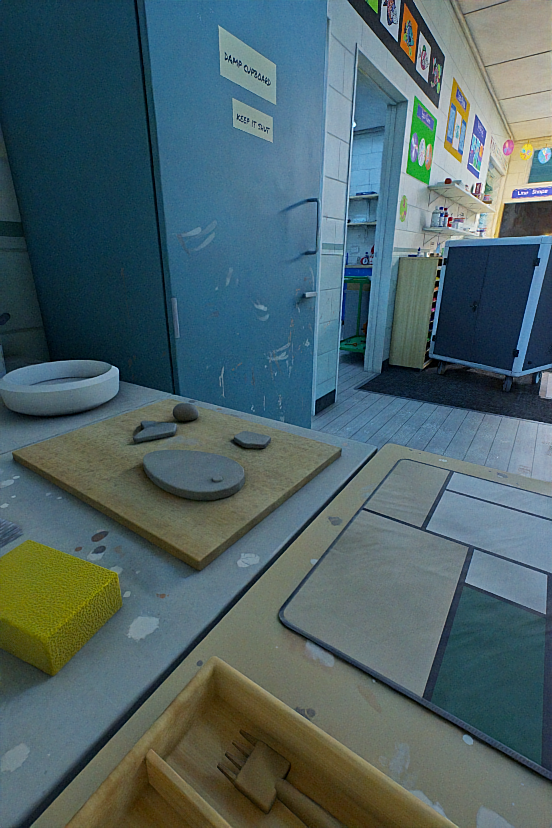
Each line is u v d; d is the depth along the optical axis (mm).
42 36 794
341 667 258
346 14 2060
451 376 3555
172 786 182
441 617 292
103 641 276
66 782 209
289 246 1121
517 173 7325
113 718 231
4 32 850
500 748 216
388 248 3292
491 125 5467
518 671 255
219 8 771
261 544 368
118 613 297
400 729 226
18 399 630
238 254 951
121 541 372
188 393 903
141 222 794
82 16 725
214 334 936
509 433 2404
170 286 802
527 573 333
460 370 3744
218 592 315
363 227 6235
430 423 2546
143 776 194
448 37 3371
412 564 341
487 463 2053
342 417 2638
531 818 192
